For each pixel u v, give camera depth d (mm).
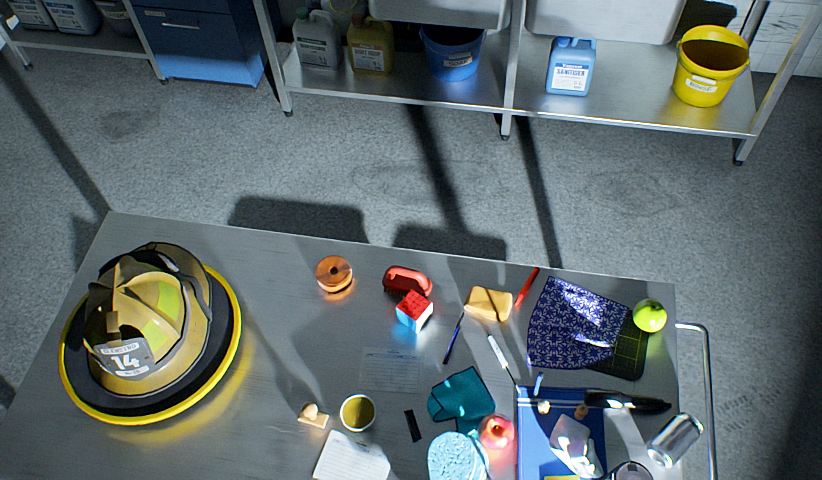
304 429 1554
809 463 2337
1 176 3125
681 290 2711
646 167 3051
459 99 3034
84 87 3424
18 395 1617
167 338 1517
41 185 3090
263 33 2875
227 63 3207
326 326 1693
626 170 3045
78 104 3361
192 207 3000
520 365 1624
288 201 3003
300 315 1712
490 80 3092
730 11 3114
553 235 2869
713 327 2621
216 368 1589
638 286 1730
